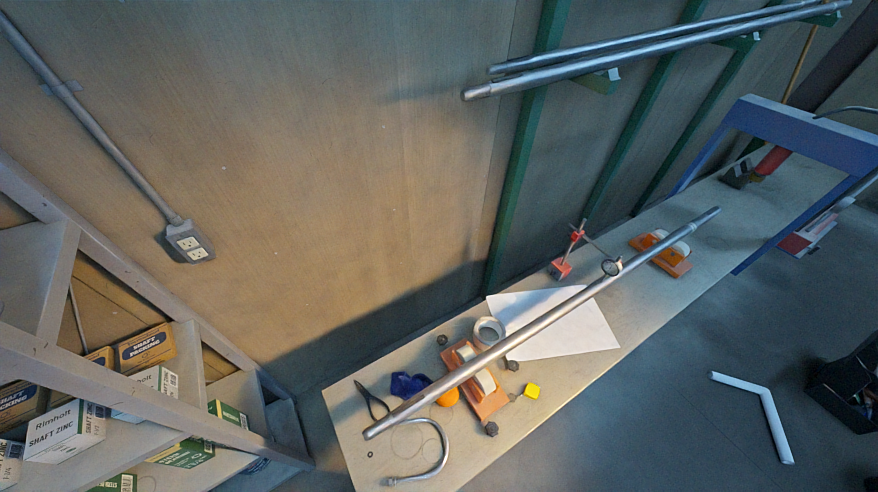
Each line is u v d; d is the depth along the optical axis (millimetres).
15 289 474
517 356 947
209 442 924
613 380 1672
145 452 668
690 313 1962
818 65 2617
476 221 1405
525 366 932
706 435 1504
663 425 1530
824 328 1908
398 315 1601
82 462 654
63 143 538
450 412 843
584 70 779
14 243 536
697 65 1539
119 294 763
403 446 788
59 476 638
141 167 619
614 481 1375
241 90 623
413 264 1364
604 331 1012
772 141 1146
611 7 995
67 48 472
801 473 1407
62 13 449
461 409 848
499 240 1539
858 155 989
